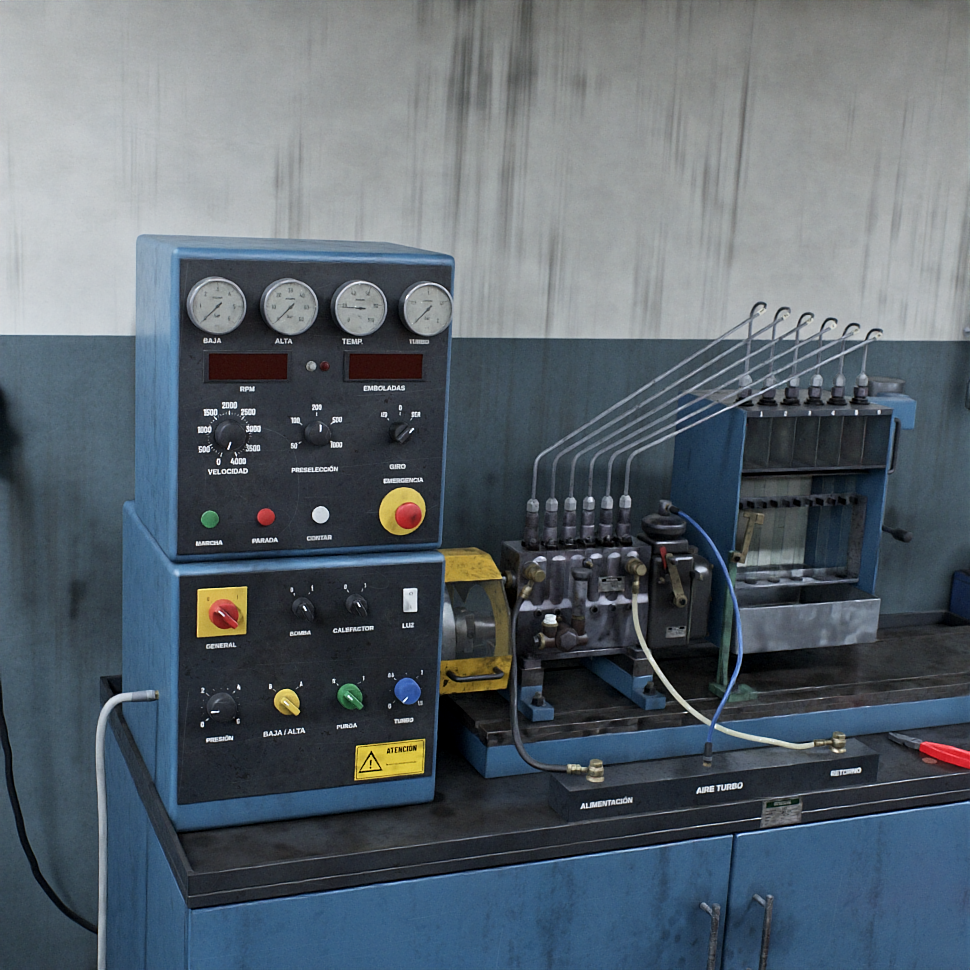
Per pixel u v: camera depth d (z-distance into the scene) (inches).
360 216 111.73
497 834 83.89
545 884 85.91
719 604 105.13
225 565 82.14
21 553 107.52
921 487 137.47
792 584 107.82
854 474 110.37
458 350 117.06
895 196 129.53
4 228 102.35
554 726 95.36
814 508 115.20
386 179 111.88
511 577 97.19
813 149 125.39
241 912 78.91
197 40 104.54
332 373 82.48
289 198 109.40
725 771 92.39
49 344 105.14
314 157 109.45
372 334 82.88
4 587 107.58
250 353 80.36
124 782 96.37
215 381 79.96
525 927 86.02
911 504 137.45
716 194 122.80
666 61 118.53
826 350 130.23
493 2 112.10
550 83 115.21
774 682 105.87
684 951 90.85
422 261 83.22
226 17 104.95
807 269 127.71
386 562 85.49
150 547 86.80
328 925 81.07
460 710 97.79
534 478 97.53
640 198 120.24
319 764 86.43
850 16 124.01
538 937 86.52
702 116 120.78
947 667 111.27
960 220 132.70
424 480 85.97
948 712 107.87
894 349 132.97
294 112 108.19
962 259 133.70
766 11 120.95
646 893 88.81
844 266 129.07
